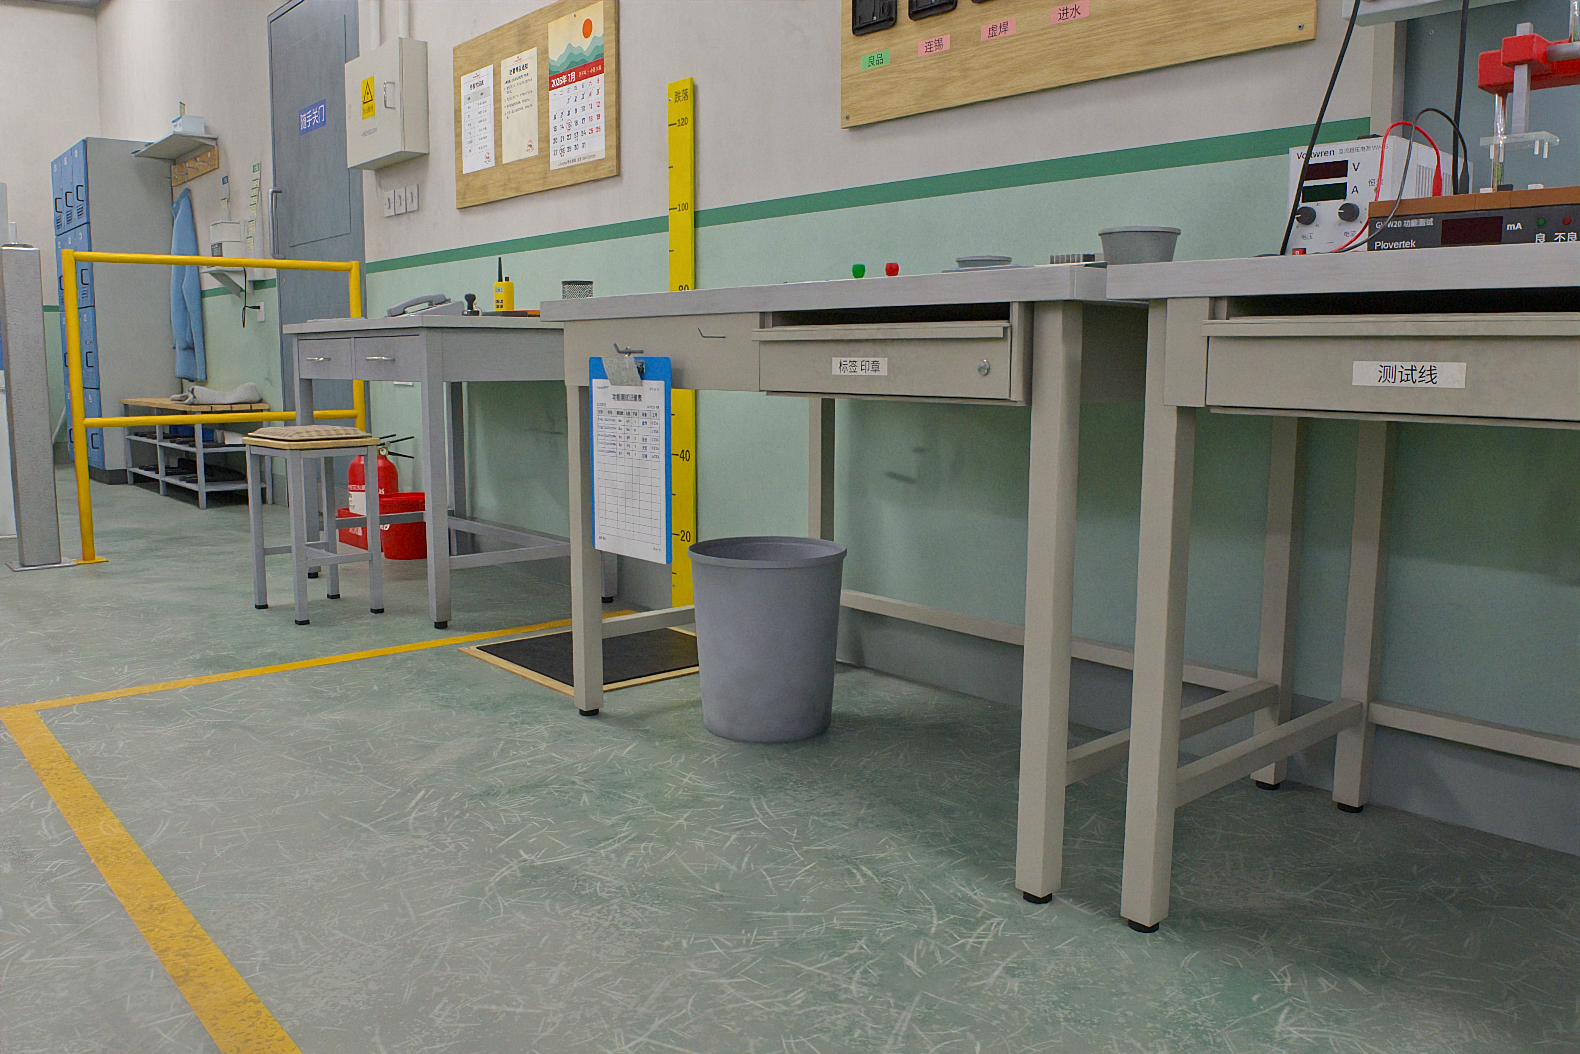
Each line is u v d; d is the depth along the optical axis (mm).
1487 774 1636
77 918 1373
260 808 1731
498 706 2260
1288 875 1513
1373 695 1700
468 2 3631
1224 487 1905
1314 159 1421
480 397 3783
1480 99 1550
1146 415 1297
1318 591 1802
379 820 1693
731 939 1352
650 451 1856
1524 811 1602
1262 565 1868
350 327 3089
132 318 6193
